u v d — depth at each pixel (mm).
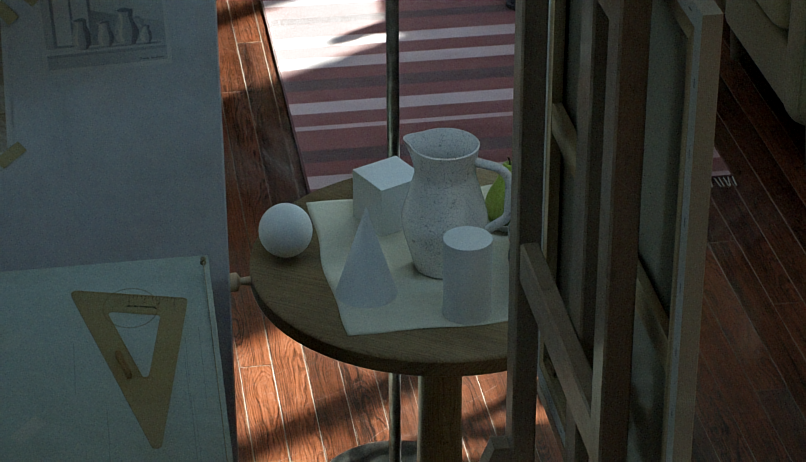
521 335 2821
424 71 5668
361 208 3348
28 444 2743
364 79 5628
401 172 3328
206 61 2974
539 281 2671
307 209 3397
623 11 2121
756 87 5592
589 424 2429
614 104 2175
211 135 3028
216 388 2819
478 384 4418
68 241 3074
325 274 3223
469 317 3095
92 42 2933
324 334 3084
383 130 5379
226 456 2731
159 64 2965
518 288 2786
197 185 3062
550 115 2771
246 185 5150
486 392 4393
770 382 4422
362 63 5711
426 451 3412
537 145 2690
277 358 4505
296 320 3116
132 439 2754
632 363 2519
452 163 3110
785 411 4333
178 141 3025
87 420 2774
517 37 2644
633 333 2308
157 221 3080
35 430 2759
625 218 2235
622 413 2353
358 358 3054
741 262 4833
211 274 3135
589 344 2567
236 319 4636
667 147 2288
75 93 2967
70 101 2971
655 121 2328
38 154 3002
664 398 2305
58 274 2954
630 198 2224
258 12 6008
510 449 2916
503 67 5687
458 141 3190
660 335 2305
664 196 2316
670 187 2288
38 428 2762
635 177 2213
